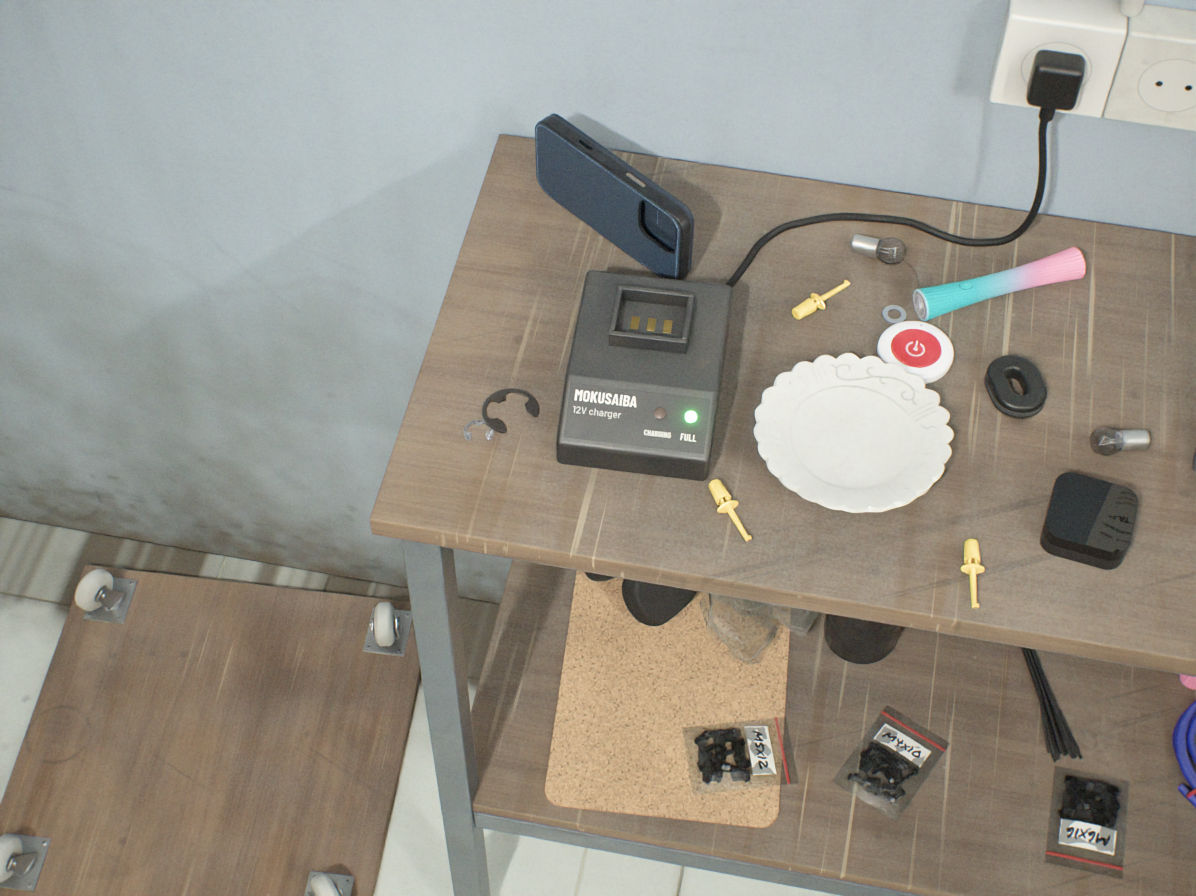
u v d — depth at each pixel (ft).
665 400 4.411
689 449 4.389
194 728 6.942
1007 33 4.460
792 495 4.438
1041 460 4.512
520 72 5.042
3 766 6.903
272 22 5.073
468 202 5.505
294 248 5.837
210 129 5.469
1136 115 4.584
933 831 5.704
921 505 4.425
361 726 6.958
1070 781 5.772
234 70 5.251
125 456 7.031
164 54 5.254
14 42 5.334
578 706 5.937
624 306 4.570
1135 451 4.533
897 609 4.247
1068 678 6.042
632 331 4.521
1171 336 4.762
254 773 6.833
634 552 4.331
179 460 6.978
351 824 6.714
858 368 4.596
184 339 6.346
